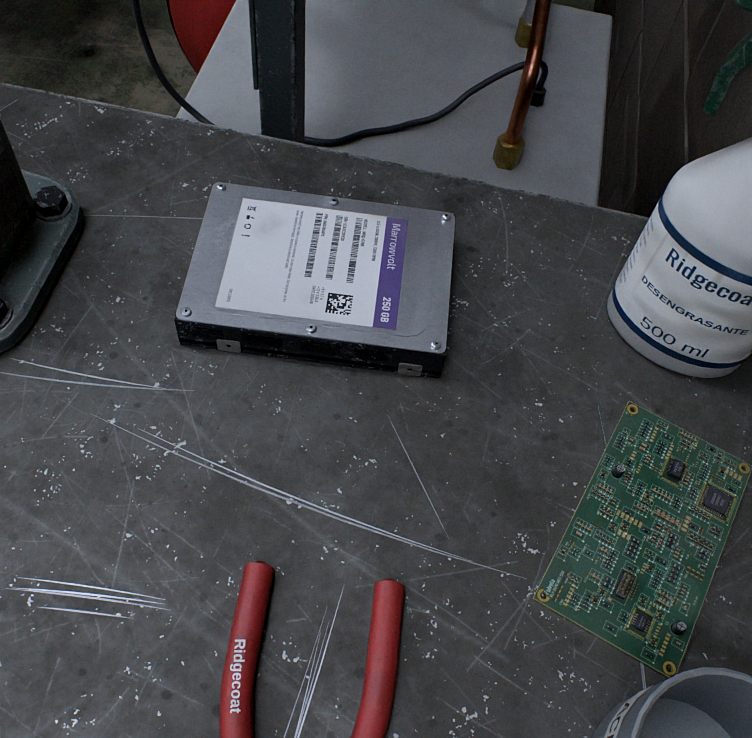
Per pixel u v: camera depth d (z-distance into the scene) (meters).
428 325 0.448
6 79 1.835
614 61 1.651
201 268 0.456
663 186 1.054
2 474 0.411
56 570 0.388
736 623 0.401
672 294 0.430
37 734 0.351
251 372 0.454
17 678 0.362
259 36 0.587
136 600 0.384
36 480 0.411
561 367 0.471
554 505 0.426
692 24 1.085
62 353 0.450
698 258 0.403
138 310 0.469
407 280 0.462
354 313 0.448
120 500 0.409
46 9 1.973
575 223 0.530
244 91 0.860
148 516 0.406
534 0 0.885
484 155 0.838
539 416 0.453
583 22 0.970
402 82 0.887
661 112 1.152
